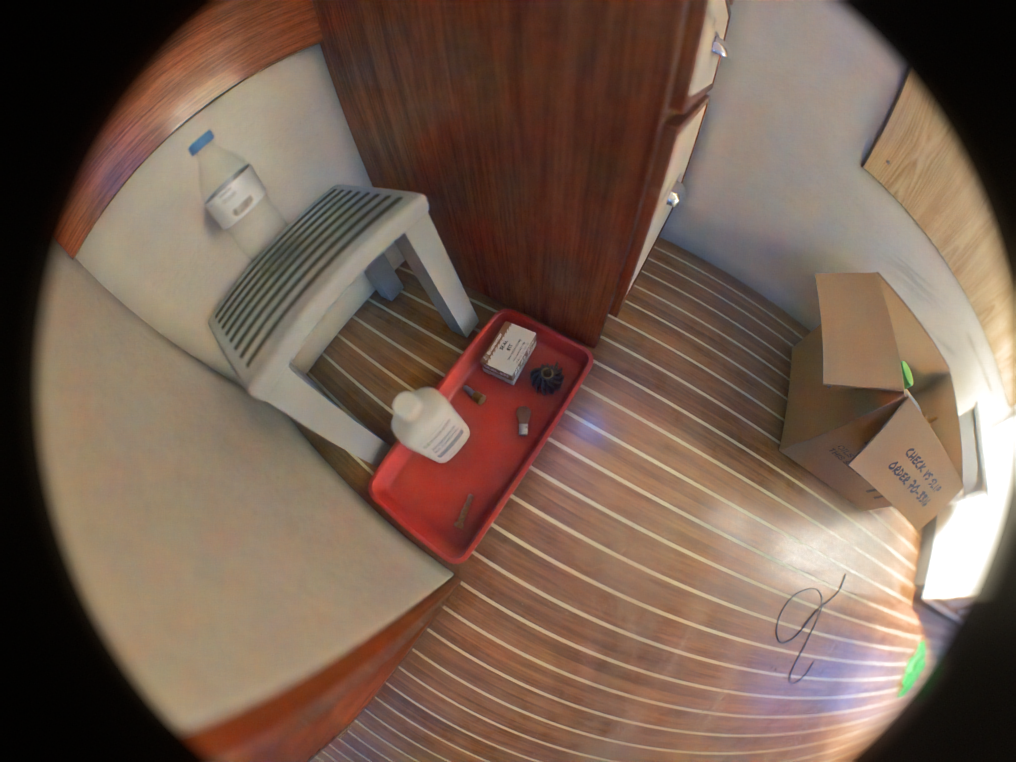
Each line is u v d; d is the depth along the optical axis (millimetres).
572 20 116
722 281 625
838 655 220
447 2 116
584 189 284
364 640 151
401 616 211
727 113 322
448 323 548
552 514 440
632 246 323
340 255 269
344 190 337
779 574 357
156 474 91
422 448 361
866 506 347
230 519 142
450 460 476
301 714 54
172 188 130
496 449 482
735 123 329
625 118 188
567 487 456
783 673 252
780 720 183
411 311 602
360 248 272
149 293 165
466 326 550
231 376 369
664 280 622
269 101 180
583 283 422
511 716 289
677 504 435
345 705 130
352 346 574
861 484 327
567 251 384
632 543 415
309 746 79
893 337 207
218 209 158
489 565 409
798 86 177
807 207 359
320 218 310
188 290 232
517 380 529
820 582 327
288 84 183
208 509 125
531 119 232
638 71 141
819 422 358
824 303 335
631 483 454
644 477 457
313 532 236
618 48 128
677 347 551
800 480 426
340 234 286
